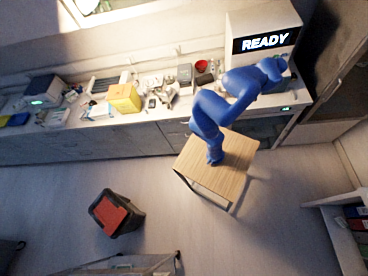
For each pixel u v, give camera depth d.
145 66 1.571
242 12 1.052
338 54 0.964
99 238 1.837
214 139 0.826
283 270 1.422
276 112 1.267
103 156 2.124
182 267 1.569
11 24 0.960
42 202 2.189
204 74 1.451
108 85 1.504
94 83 1.566
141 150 1.941
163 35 1.330
